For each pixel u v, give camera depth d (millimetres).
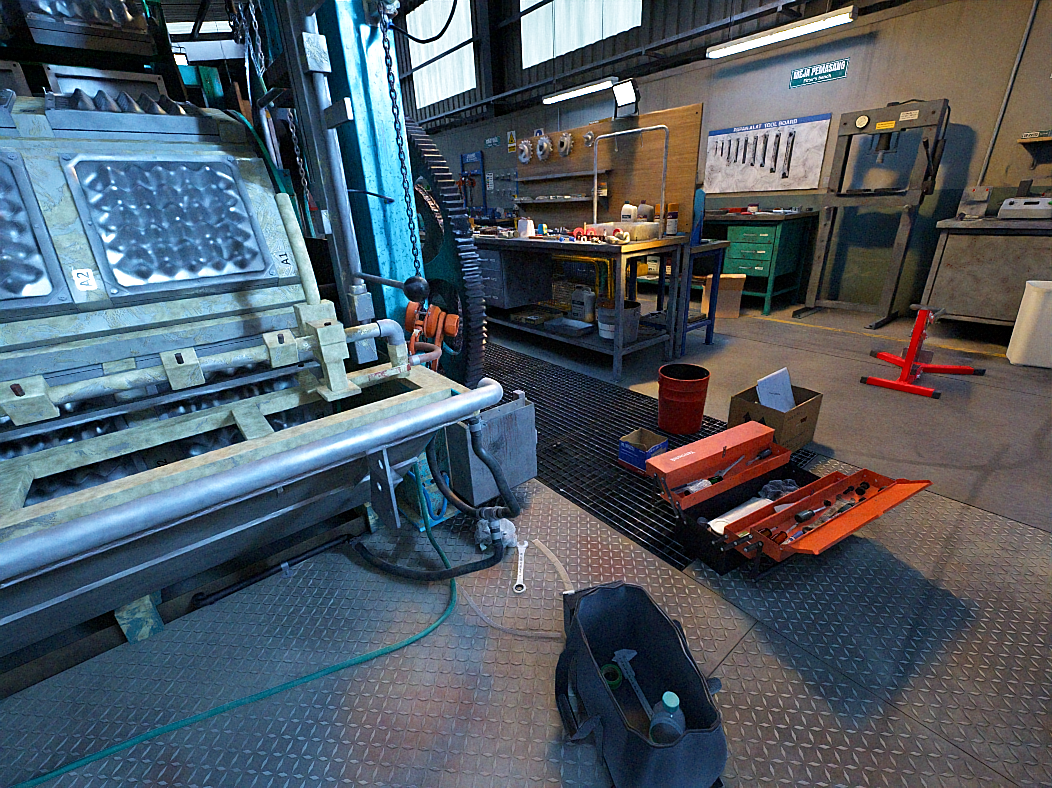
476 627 1326
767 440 1826
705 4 4914
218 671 1236
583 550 1595
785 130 4441
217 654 1284
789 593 1388
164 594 1495
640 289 5892
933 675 1139
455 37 8179
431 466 1530
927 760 972
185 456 1211
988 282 3200
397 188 1363
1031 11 3128
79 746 1076
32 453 897
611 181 3376
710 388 2846
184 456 1209
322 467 881
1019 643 1205
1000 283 3156
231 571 1577
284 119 2526
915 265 3988
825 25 3675
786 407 2152
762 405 2018
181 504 701
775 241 4167
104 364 1041
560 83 6346
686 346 3639
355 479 1287
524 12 6665
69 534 630
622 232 2709
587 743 1032
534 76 7024
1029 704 1066
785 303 4826
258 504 1071
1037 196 3133
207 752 1049
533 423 1787
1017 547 1518
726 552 1421
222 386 1075
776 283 4792
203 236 1119
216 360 927
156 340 1083
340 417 987
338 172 1125
